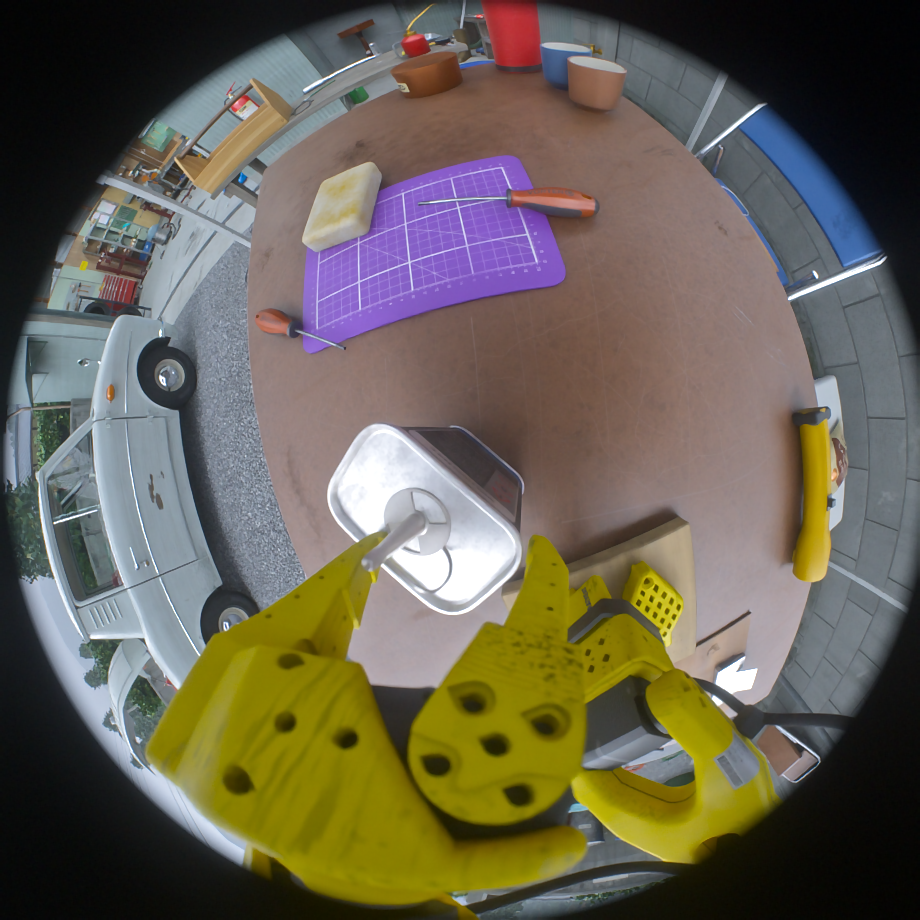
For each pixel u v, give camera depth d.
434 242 0.177
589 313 0.165
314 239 0.173
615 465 0.174
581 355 0.170
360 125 0.171
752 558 0.150
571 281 0.164
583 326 0.167
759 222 0.357
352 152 0.180
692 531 0.164
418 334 0.192
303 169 0.197
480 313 0.181
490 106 0.138
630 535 0.176
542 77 0.106
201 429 1.286
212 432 1.247
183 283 1.319
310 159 0.193
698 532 0.163
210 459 1.285
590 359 0.169
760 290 0.119
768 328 0.124
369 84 0.695
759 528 0.146
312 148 0.190
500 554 0.090
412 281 0.185
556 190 0.130
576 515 0.184
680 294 0.145
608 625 0.092
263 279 0.223
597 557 0.175
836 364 0.306
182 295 1.320
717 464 0.154
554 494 0.185
